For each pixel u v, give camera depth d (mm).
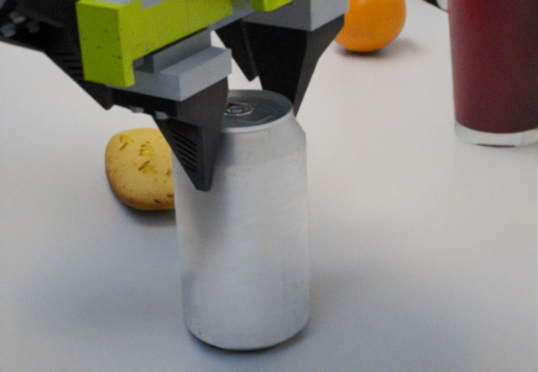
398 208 697
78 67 533
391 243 654
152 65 444
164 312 591
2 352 561
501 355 542
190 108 458
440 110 853
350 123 835
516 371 529
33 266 645
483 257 634
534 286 602
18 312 597
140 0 427
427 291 601
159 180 701
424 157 770
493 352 545
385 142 798
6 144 822
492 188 719
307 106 872
